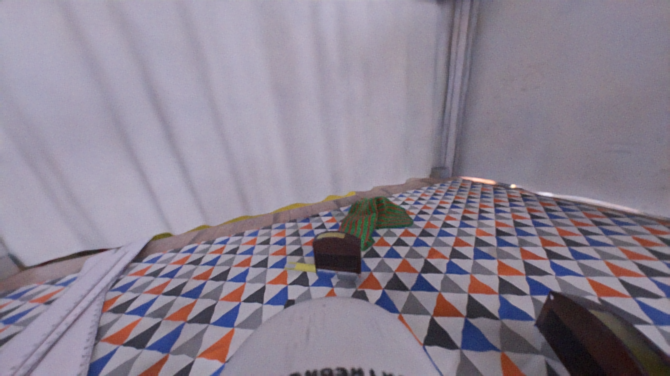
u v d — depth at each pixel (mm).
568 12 292
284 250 252
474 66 442
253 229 325
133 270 237
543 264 185
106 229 292
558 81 316
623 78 259
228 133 325
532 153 372
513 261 193
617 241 206
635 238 208
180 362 128
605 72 270
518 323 133
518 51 364
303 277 200
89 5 226
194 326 154
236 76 308
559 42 309
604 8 256
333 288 182
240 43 304
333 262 185
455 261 202
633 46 245
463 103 468
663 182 241
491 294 159
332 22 355
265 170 376
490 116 434
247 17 301
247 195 370
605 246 201
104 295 193
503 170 438
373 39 395
